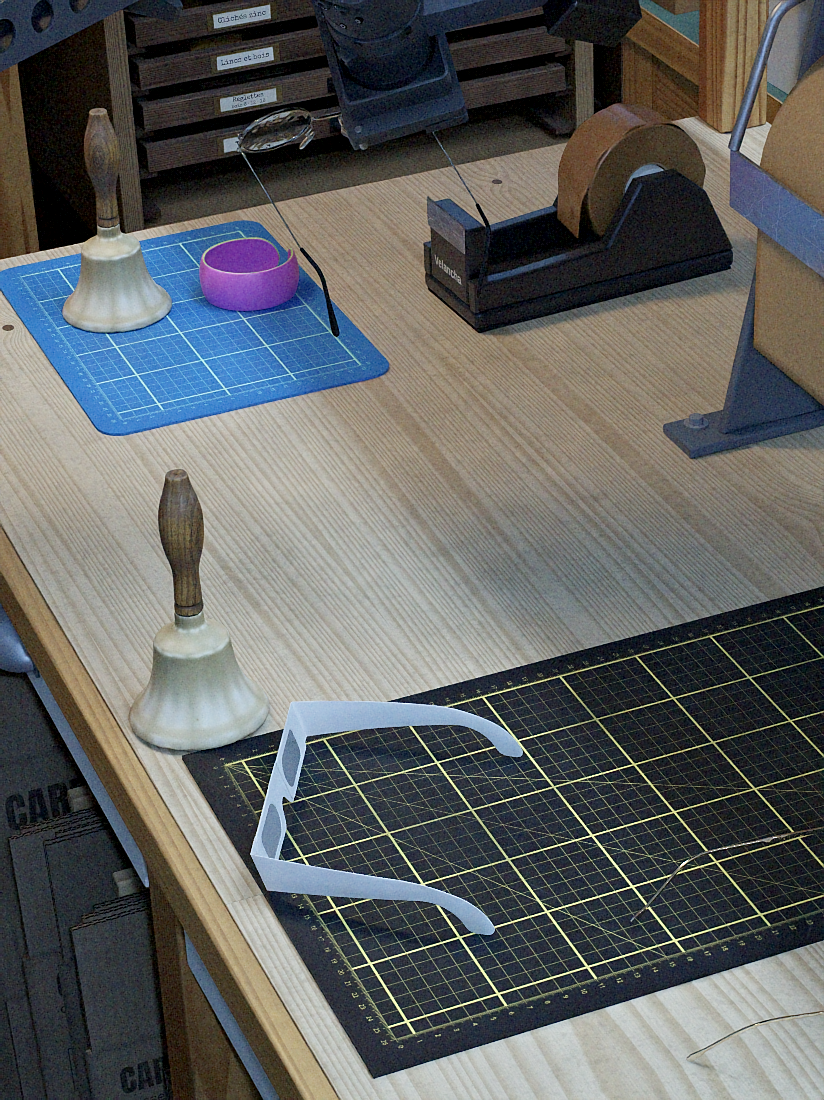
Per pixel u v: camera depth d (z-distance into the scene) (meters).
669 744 1.607
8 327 2.111
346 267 2.176
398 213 2.259
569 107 4.216
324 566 1.796
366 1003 1.424
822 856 1.512
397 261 2.182
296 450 1.929
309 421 1.964
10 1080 2.418
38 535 1.845
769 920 1.468
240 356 2.049
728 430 1.906
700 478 1.873
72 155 4.212
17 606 1.783
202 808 1.578
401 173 4.152
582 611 1.738
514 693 1.659
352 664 1.697
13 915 2.350
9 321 2.120
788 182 1.751
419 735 1.625
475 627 1.727
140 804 1.584
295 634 1.729
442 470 1.897
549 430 1.938
